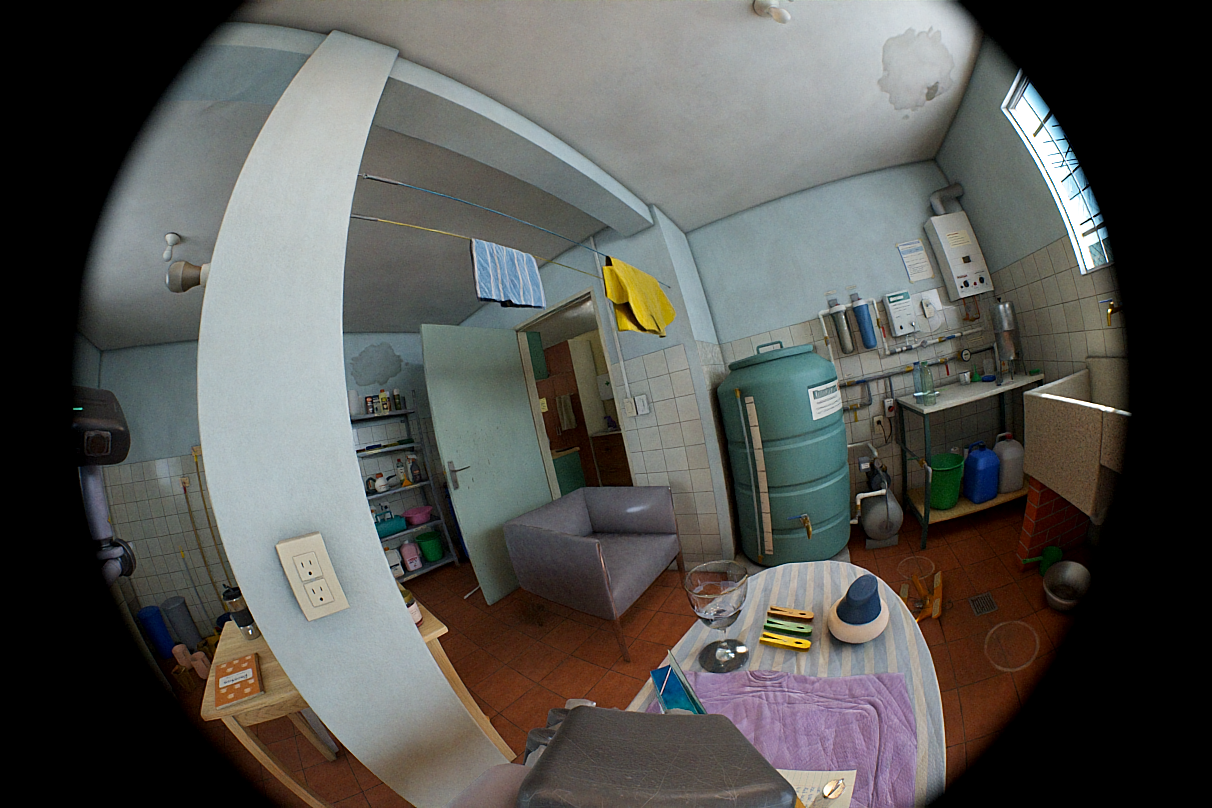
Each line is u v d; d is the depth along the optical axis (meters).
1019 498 0.641
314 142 0.302
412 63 0.490
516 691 0.966
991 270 0.826
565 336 4.906
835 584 0.342
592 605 1.180
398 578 2.010
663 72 0.763
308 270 0.330
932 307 1.208
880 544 1.226
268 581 0.202
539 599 1.827
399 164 0.927
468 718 0.337
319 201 0.335
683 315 1.741
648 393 1.919
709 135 1.151
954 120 0.502
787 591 0.381
